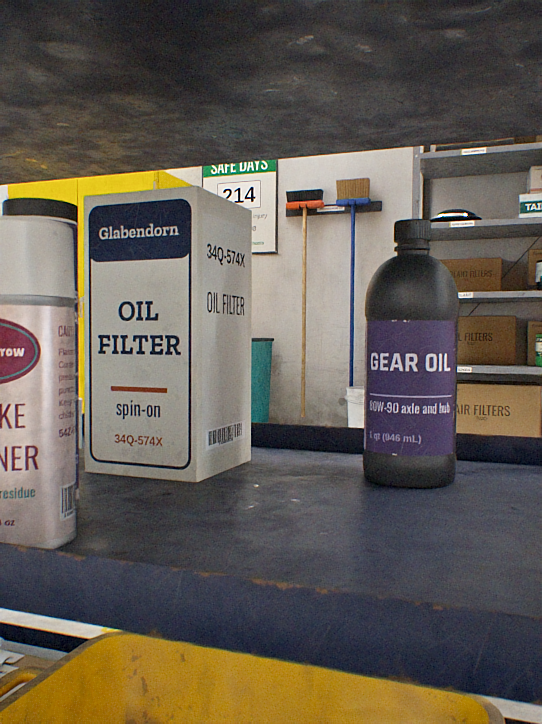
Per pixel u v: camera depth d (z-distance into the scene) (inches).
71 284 16.75
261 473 25.63
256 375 154.90
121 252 24.77
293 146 29.11
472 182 148.60
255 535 17.51
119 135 27.69
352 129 26.71
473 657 9.89
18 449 15.74
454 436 23.76
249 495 22.00
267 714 28.35
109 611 12.07
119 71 21.06
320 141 28.35
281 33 18.38
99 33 18.45
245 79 21.65
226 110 24.59
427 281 22.75
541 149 127.45
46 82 22.01
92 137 27.99
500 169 142.48
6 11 17.24
